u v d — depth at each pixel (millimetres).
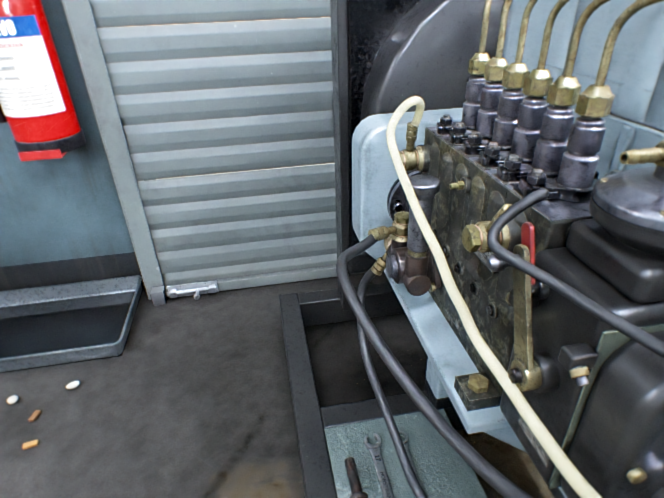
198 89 1165
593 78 453
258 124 1230
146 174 1245
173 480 896
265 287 1459
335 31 841
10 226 1314
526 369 307
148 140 1200
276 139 1262
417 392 396
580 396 285
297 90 1205
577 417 294
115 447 965
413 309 539
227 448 955
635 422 245
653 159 247
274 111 1224
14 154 1220
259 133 1242
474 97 471
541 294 305
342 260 480
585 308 252
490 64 428
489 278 410
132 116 1164
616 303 263
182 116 1187
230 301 1400
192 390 1095
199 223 1337
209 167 1265
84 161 1260
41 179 1264
